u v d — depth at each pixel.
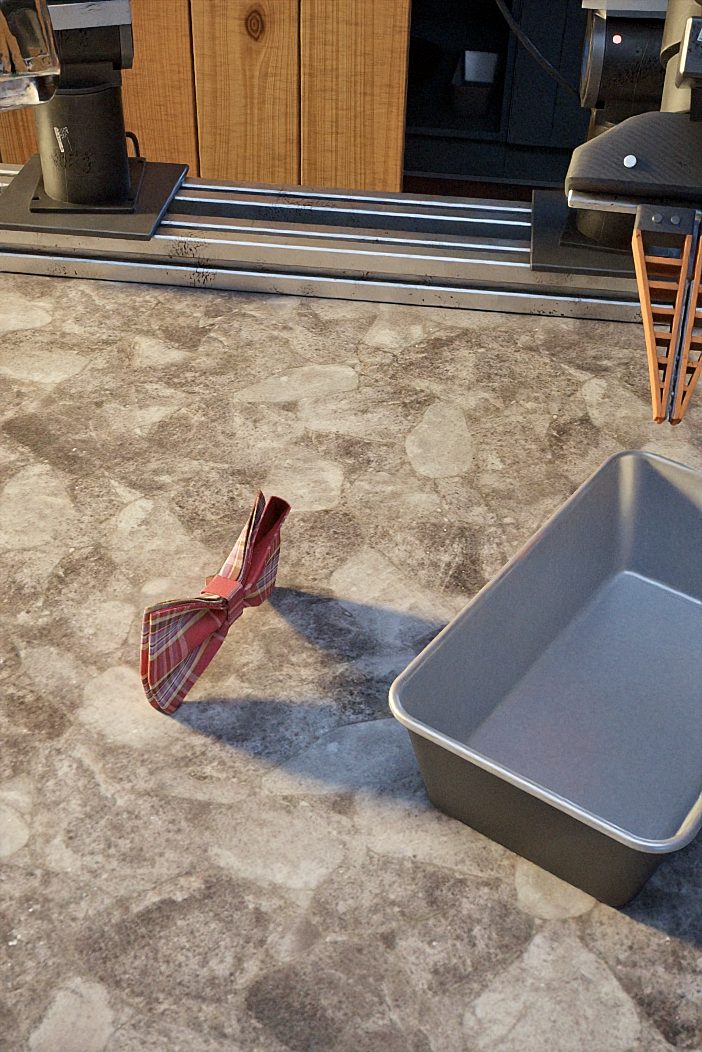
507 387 0.839
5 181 0.979
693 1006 0.493
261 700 0.613
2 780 0.571
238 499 0.737
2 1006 0.485
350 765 0.583
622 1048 0.478
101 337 0.877
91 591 0.672
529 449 0.784
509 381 0.845
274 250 0.908
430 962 0.505
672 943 0.514
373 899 0.527
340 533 0.715
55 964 0.500
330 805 0.565
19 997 0.489
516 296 0.907
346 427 0.798
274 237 0.915
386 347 0.876
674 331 0.575
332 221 0.961
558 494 0.749
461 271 0.900
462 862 0.543
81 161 0.907
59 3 0.848
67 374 0.839
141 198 0.947
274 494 0.742
